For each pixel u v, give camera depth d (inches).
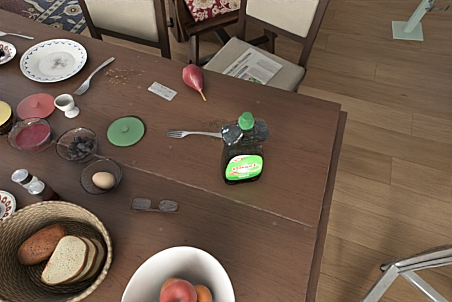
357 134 70.61
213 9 68.44
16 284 25.04
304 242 28.23
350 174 65.18
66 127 34.59
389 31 89.47
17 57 40.06
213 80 38.76
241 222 29.09
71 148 31.28
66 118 35.25
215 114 35.91
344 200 62.08
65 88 37.60
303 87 78.06
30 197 30.22
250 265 27.11
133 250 27.66
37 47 40.12
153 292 25.06
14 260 26.38
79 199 30.14
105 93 37.30
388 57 83.94
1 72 38.63
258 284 26.33
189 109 36.24
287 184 31.25
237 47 58.06
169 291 22.07
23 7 91.67
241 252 27.67
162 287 24.47
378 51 85.16
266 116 35.85
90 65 39.71
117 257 27.34
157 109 36.16
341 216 60.32
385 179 64.70
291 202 30.24
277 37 87.94
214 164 32.35
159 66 39.87
